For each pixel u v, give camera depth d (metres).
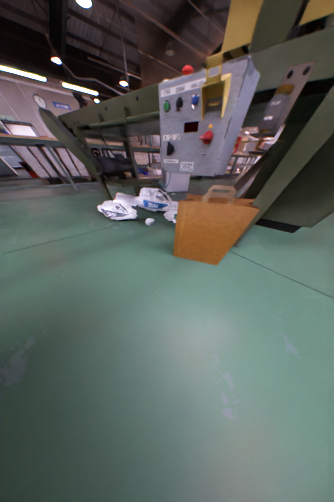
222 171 0.546
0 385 0.318
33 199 1.637
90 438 0.261
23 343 0.389
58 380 0.327
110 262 0.697
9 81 3.742
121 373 0.341
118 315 0.465
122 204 1.133
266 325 0.449
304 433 0.272
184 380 0.333
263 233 1.022
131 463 0.241
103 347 0.386
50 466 0.237
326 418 0.289
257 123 0.611
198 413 0.290
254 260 0.742
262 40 0.316
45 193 1.906
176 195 2.006
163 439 0.262
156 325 0.441
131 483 0.226
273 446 0.259
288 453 0.253
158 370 0.347
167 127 0.482
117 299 0.517
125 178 1.338
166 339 0.407
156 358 0.368
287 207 0.906
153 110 0.557
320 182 0.729
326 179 0.708
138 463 0.241
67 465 0.238
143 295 0.535
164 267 0.676
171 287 0.572
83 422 0.277
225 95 0.336
